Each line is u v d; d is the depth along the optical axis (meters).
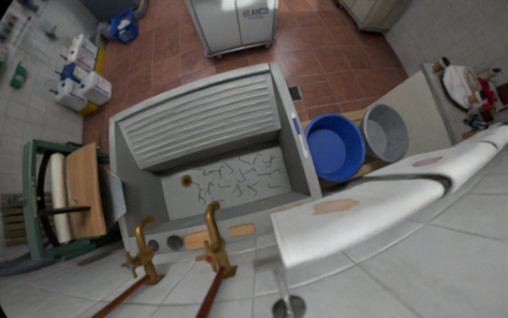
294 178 0.722
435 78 0.556
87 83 1.170
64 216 0.358
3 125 0.491
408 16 1.148
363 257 0.228
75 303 0.174
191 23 1.640
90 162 0.423
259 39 1.365
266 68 0.584
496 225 0.106
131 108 0.566
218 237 0.311
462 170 0.176
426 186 0.189
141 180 0.686
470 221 0.153
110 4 1.259
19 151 0.647
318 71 1.527
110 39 1.608
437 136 0.621
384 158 0.752
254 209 0.587
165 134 0.648
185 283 0.284
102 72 1.569
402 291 0.125
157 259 0.447
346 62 1.551
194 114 0.630
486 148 0.188
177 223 0.660
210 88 0.602
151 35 1.629
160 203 0.795
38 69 0.785
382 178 0.764
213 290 0.212
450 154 0.259
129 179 0.602
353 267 0.214
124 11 1.421
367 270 0.193
